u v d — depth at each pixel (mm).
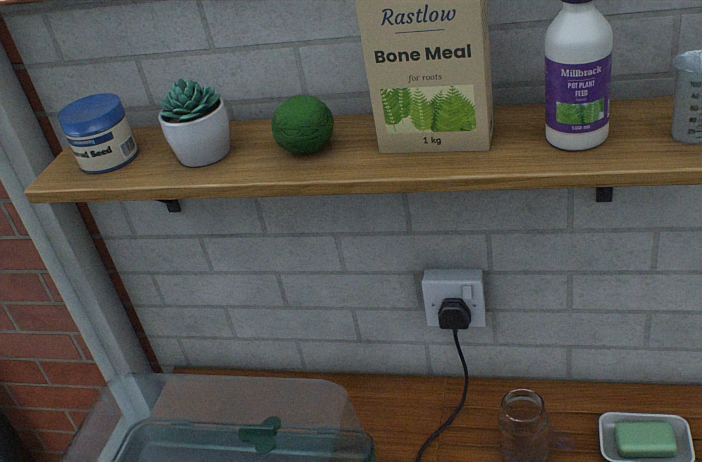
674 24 834
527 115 901
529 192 1006
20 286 1342
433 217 1063
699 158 770
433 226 1072
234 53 966
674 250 1016
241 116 1023
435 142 860
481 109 821
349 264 1149
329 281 1179
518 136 865
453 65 797
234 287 1229
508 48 889
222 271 1212
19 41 1020
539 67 896
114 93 1041
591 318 1119
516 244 1063
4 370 1513
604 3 836
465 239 1075
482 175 813
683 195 963
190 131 895
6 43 1031
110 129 939
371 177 847
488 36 826
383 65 816
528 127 878
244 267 1197
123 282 1275
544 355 1184
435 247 1095
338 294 1192
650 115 854
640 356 1146
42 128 1110
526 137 861
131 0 949
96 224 1204
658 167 769
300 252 1153
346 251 1134
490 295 1130
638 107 873
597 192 979
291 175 881
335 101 979
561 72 769
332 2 898
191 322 1304
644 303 1082
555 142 825
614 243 1029
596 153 810
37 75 1048
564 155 817
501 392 1208
